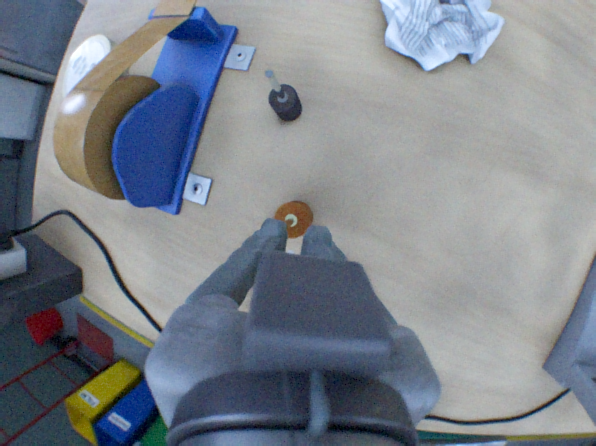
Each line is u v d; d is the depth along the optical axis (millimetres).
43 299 238
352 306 56
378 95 226
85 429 977
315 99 236
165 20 179
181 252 277
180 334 64
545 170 206
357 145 236
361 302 58
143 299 296
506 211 220
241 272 125
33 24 762
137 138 178
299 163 246
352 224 246
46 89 1274
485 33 182
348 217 246
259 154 250
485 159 218
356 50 223
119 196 192
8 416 732
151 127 189
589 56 167
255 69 239
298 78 235
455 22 188
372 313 55
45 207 311
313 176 246
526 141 206
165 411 57
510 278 227
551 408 233
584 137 188
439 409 259
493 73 202
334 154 240
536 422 240
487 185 221
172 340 61
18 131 1182
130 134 168
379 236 244
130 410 1072
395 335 77
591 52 165
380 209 241
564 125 193
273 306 52
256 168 253
